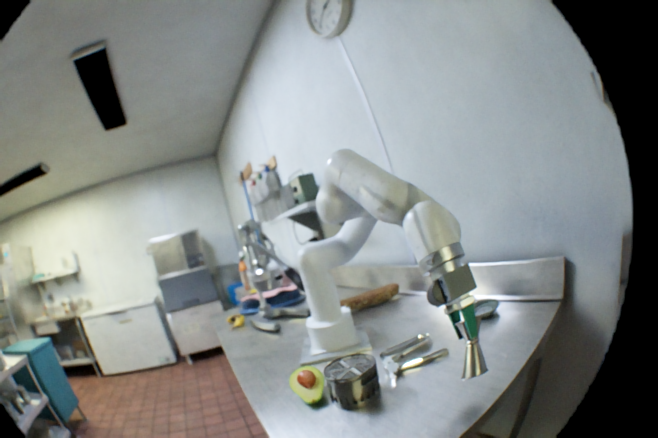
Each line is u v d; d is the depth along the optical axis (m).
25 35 0.548
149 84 1.920
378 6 0.779
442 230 0.392
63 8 0.641
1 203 2.242
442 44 0.628
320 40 1.177
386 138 1.009
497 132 0.577
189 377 2.668
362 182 0.504
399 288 1.035
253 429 1.574
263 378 0.665
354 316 0.978
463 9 0.488
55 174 2.592
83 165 2.790
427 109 0.787
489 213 0.671
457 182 0.762
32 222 3.091
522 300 0.545
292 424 0.432
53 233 3.248
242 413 1.820
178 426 1.654
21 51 0.650
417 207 0.425
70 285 3.270
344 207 0.603
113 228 3.637
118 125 2.223
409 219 0.431
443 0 0.531
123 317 2.957
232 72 2.201
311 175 1.457
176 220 3.973
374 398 0.440
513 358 0.354
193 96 2.393
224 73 2.178
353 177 0.521
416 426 0.321
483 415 0.266
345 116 1.201
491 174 0.636
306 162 1.652
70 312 2.751
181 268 3.464
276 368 0.712
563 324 0.416
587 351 0.275
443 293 0.375
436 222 0.398
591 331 0.284
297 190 1.474
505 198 0.607
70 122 1.831
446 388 0.387
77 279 3.313
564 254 0.431
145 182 3.872
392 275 1.116
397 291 1.013
